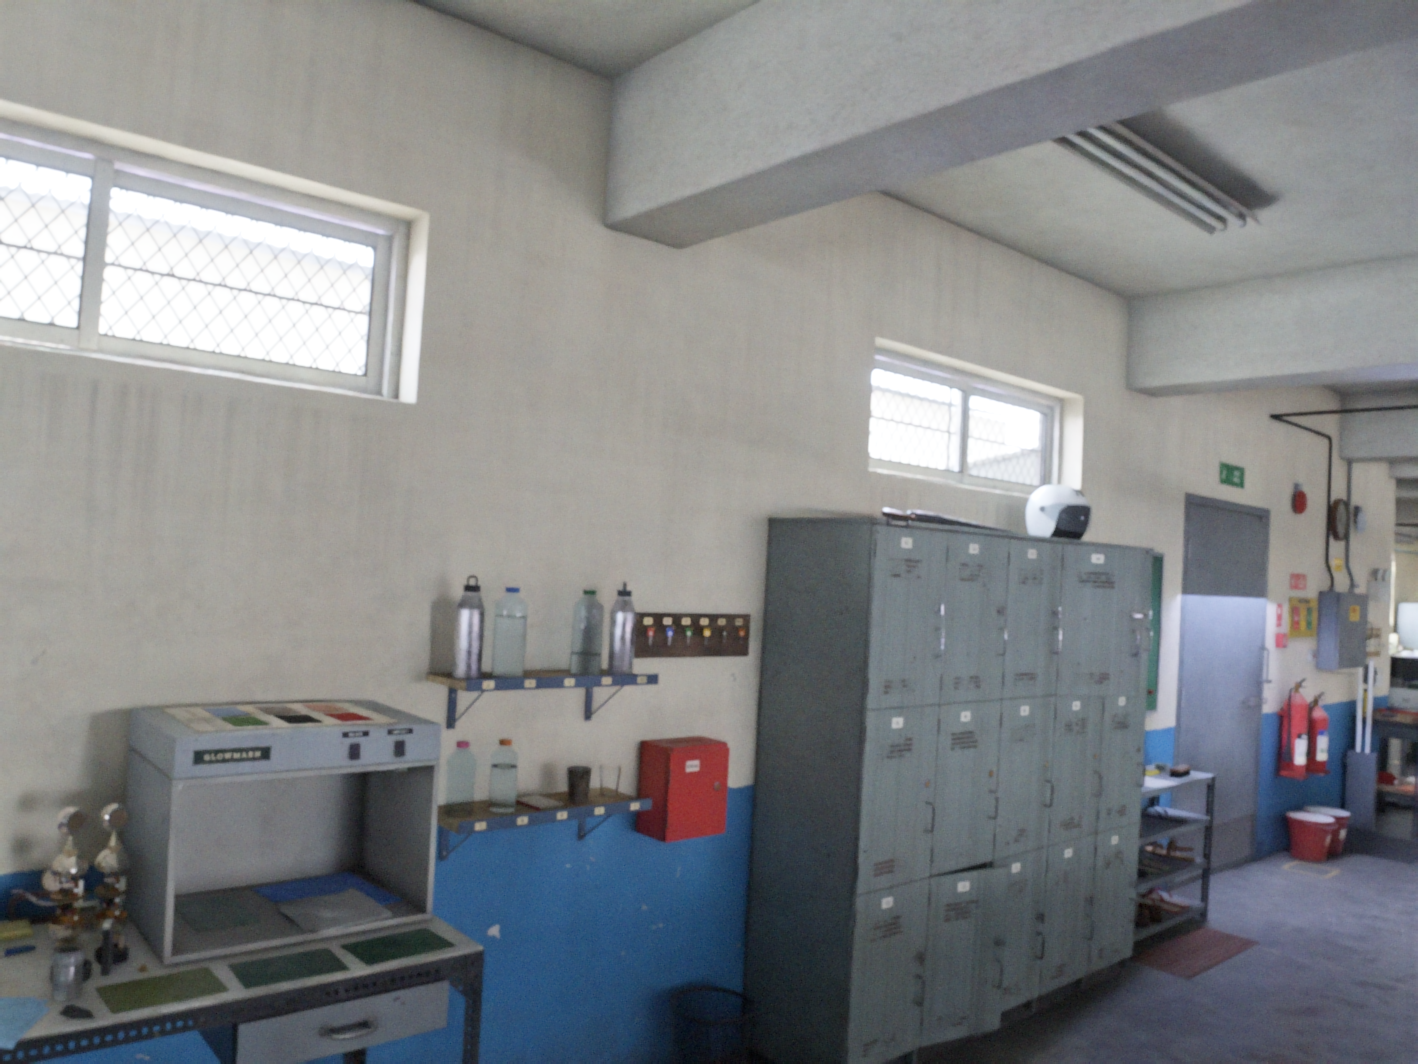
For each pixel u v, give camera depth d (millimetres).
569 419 3000
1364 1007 3993
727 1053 3232
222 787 2345
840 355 3743
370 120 2602
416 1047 2702
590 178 3038
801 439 3617
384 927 2231
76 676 2189
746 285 3443
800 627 3369
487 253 2823
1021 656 3681
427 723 2293
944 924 3384
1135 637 3912
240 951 2020
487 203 2820
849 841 3153
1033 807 3746
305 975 1944
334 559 2558
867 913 3155
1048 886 3822
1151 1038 3671
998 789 3599
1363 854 6451
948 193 3852
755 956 3423
